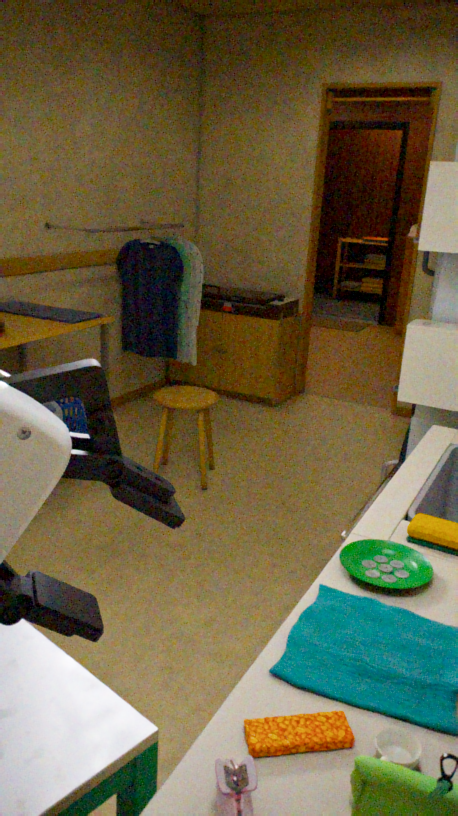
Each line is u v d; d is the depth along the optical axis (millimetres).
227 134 4701
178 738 1872
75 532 2899
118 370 4458
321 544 2915
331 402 4841
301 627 955
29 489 287
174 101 4453
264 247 4785
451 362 1908
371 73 4183
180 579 2602
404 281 7030
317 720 786
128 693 2022
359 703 828
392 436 4241
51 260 3693
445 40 3959
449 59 3974
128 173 4166
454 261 1957
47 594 333
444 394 1940
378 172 8982
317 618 982
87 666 2122
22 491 286
